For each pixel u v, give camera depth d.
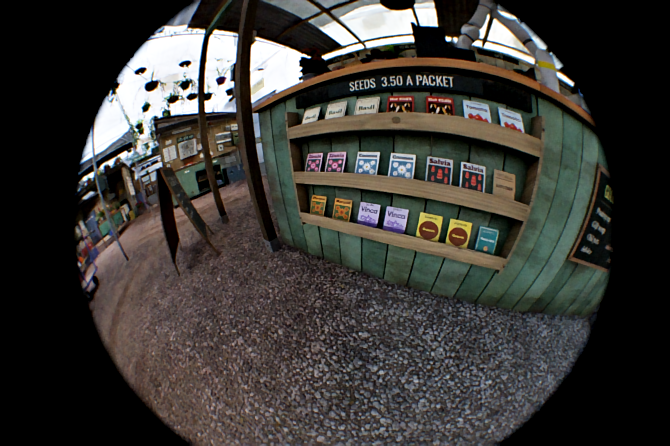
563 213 0.189
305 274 0.851
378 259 0.709
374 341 0.508
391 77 0.333
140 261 0.817
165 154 2.108
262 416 0.214
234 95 0.595
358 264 0.787
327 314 0.630
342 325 0.579
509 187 0.296
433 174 0.413
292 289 0.754
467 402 0.193
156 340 0.292
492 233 0.388
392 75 0.328
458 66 0.211
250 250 1.055
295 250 1.055
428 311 0.585
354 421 0.235
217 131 3.255
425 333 0.499
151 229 1.596
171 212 0.844
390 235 0.541
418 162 0.443
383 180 0.465
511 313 0.426
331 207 0.709
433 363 0.381
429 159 0.416
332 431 0.201
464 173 0.367
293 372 0.396
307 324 0.584
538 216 0.266
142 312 0.379
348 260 0.811
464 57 0.224
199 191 3.005
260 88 2.751
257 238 1.203
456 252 0.436
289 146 0.582
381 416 0.242
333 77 0.394
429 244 0.478
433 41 0.235
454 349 0.404
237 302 0.659
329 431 0.200
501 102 0.211
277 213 0.953
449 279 0.557
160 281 0.669
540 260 0.292
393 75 0.327
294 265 0.922
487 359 0.307
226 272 0.852
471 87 0.235
